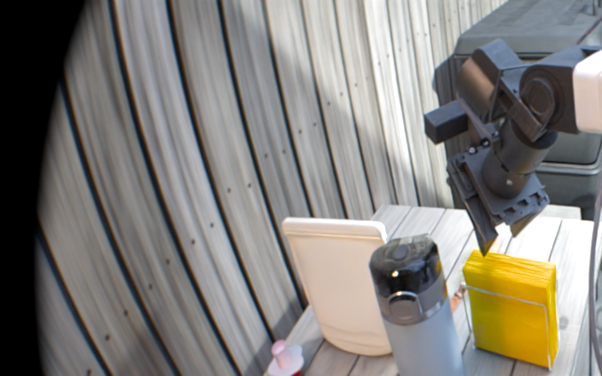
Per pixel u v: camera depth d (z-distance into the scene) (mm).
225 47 634
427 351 500
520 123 456
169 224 567
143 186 491
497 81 466
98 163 396
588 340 1035
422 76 1361
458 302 803
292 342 750
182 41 518
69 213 350
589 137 1324
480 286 655
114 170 429
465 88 491
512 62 482
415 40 1287
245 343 753
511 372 700
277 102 784
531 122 442
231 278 711
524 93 436
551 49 1192
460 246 921
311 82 877
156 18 452
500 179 542
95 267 407
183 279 593
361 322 687
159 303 541
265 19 713
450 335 521
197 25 542
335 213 1027
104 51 367
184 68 537
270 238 814
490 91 483
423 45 1340
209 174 644
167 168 537
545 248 902
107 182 418
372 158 1155
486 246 596
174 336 574
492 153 532
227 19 607
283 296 865
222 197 672
